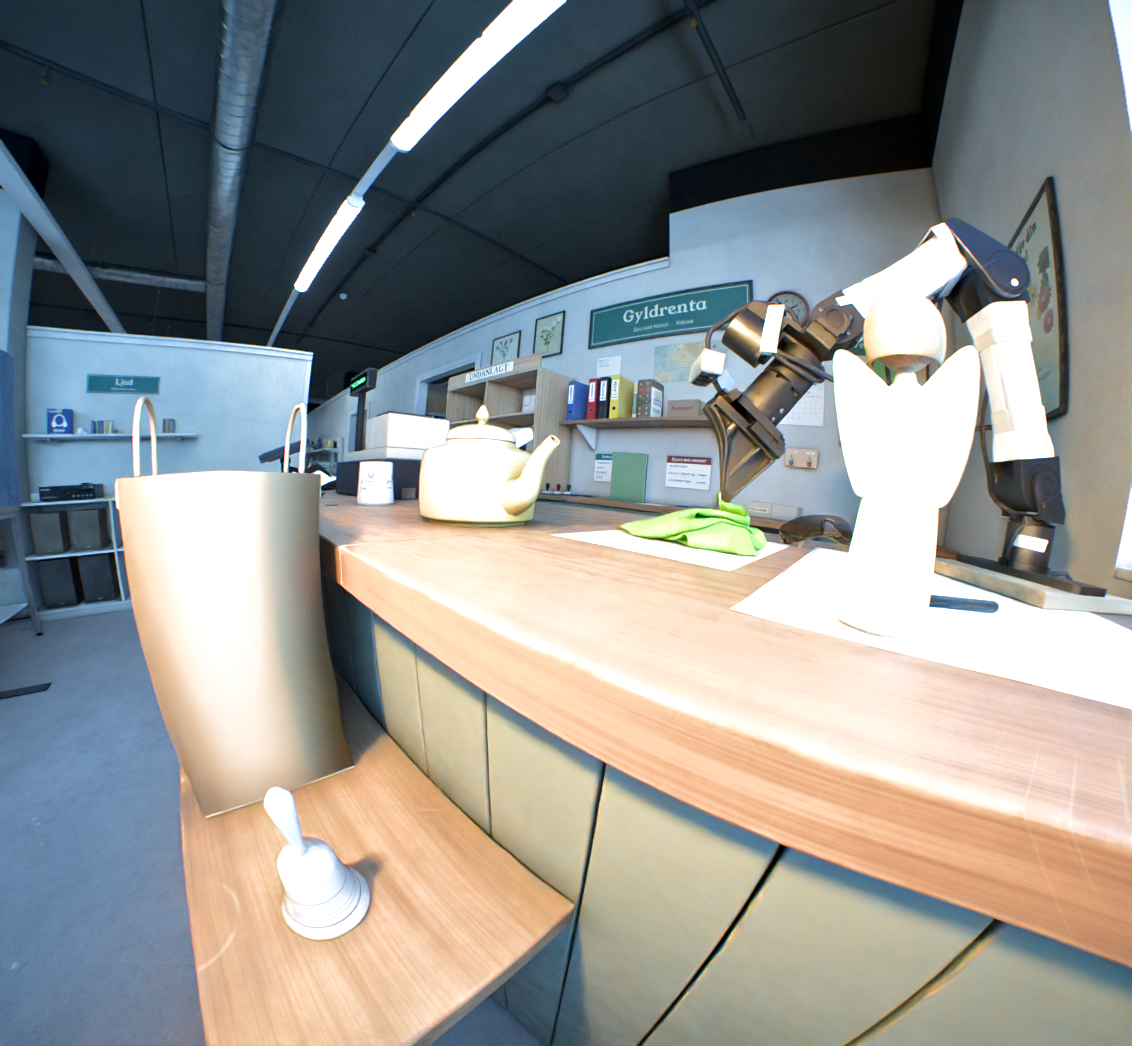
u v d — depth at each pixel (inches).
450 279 149.89
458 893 8.29
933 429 5.04
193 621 8.09
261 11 18.28
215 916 5.27
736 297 73.95
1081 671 3.70
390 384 190.26
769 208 63.36
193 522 7.85
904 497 5.45
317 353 237.86
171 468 85.22
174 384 79.80
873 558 5.96
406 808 11.29
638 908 6.98
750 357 15.38
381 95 47.62
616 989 7.86
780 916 4.74
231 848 7.43
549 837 8.78
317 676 11.43
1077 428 15.56
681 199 76.69
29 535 48.64
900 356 5.27
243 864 7.09
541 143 68.74
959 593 10.27
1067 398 16.51
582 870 8.15
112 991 9.14
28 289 38.74
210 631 8.55
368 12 28.72
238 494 8.82
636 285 90.54
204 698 8.38
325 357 249.60
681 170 74.30
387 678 14.47
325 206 84.70
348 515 20.32
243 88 27.86
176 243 78.19
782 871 4.79
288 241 99.04
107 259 70.75
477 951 6.56
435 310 184.55
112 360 62.34
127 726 34.06
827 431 66.99
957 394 4.48
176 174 51.07
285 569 10.25
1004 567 11.78
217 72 24.40
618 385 89.02
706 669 4.97
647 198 89.81
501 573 9.61
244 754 9.42
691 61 40.01
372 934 6.41
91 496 59.33
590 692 4.97
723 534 15.43
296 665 10.83
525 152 72.26
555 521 23.30
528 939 7.09
